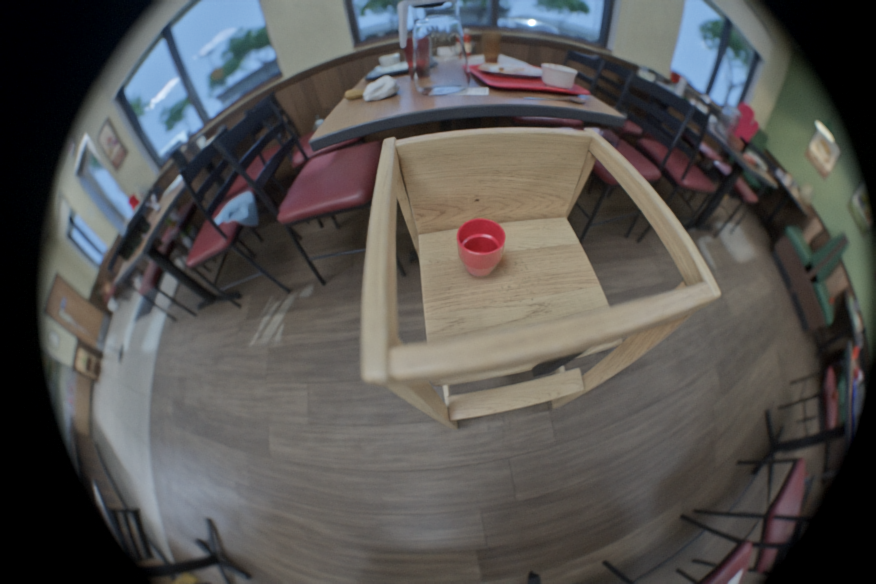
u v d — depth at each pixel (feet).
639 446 2.102
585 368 2.716
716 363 2.394
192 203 3.254
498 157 1.192
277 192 5.206
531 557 1.569
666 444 2.018
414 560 1.619
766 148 2.908
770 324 2.398
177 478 1.473
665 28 1.710
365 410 2.618
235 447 2.188
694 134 1.723
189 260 2.107
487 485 2.134
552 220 1.662
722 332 2.624
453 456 2.331
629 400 2.431
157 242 3.830
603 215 4.015
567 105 1.296
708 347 2.558
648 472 1.887
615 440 2.210
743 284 3.030
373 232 0.727
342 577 1.350
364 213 4.319
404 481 2.185
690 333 2.734
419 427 2.512
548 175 1.329
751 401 1.829
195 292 2.875
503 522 1.876
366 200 2.258
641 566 1.071
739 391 2.021
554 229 1.617
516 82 1.599
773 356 2.029
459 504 2.030
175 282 4.119
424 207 1.447
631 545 1.353
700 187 2.349
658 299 0.556
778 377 1.748
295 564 1.319
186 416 2.274
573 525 1.733
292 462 2.212
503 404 1.706
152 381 2.490
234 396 2.616
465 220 1.605
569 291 1.370
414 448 2.388
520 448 2.326
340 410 2.612
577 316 0.556
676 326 0.780
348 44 2.633
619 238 3.723
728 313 2.774
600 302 1.321
